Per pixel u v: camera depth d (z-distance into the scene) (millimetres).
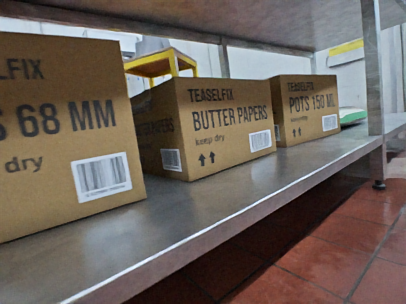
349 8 1111
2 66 295
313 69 1921
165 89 496
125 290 202
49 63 324
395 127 858
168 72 1554
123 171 386
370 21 695
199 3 871
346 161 531
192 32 1111
